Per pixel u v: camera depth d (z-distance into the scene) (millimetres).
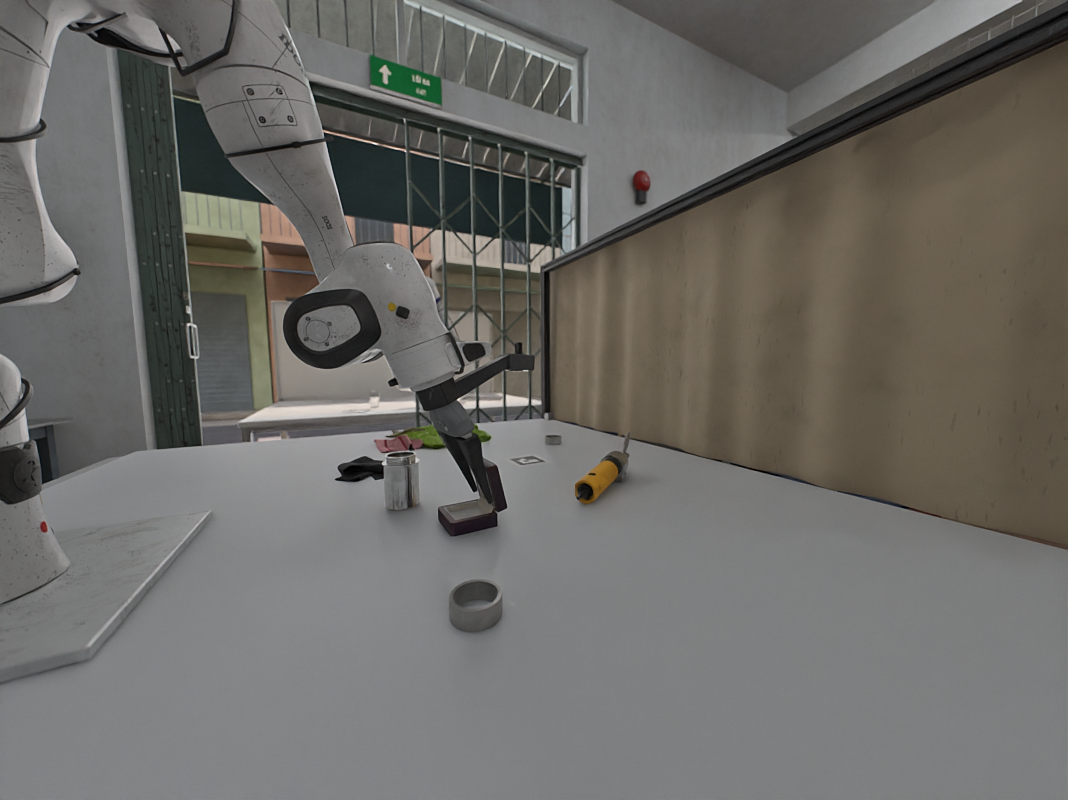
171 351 1719
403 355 457
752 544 473
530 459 904
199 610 353
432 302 474
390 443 1060
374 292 438
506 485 711
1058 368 461
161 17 365
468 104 2132
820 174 688
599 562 433
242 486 717
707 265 896
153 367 1694
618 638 313
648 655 294
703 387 914
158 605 360
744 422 831
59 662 285
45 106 1435
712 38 2781
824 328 686
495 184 3672
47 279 407
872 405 630
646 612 345
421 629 325
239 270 7808
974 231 516
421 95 1992
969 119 519
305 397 3222
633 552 455
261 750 224
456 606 324
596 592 376
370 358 542
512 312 10535
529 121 2301
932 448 562
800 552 452
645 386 1103
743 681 270
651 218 983
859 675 274
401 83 1945
